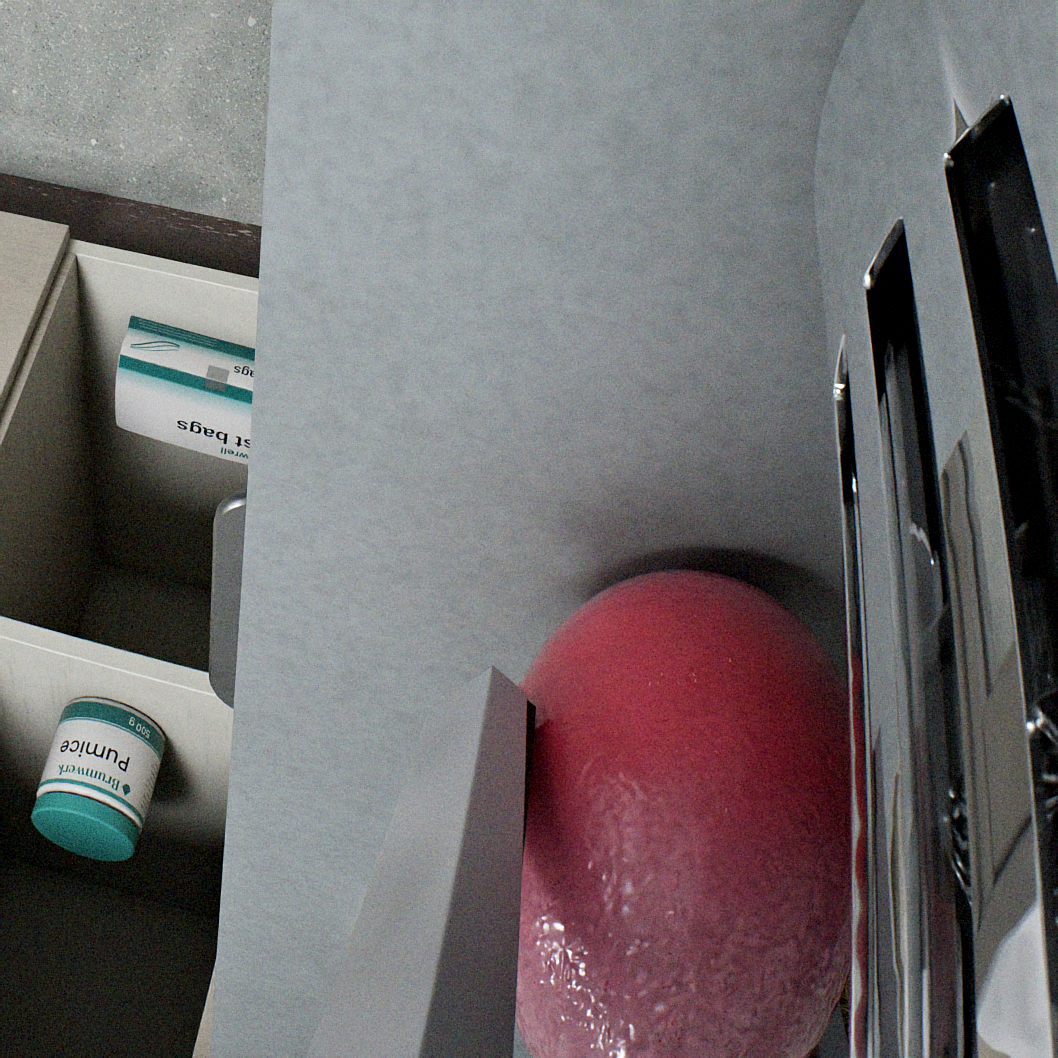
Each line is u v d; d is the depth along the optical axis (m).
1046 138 0.070
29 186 1.486
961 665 0.062
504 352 0.142
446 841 0.120
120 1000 1.386
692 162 0.119
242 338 1.382
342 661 0.193
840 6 0.104
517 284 0.135
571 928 0.123
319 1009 0.307
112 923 1.443
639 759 0.127
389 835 0.130
